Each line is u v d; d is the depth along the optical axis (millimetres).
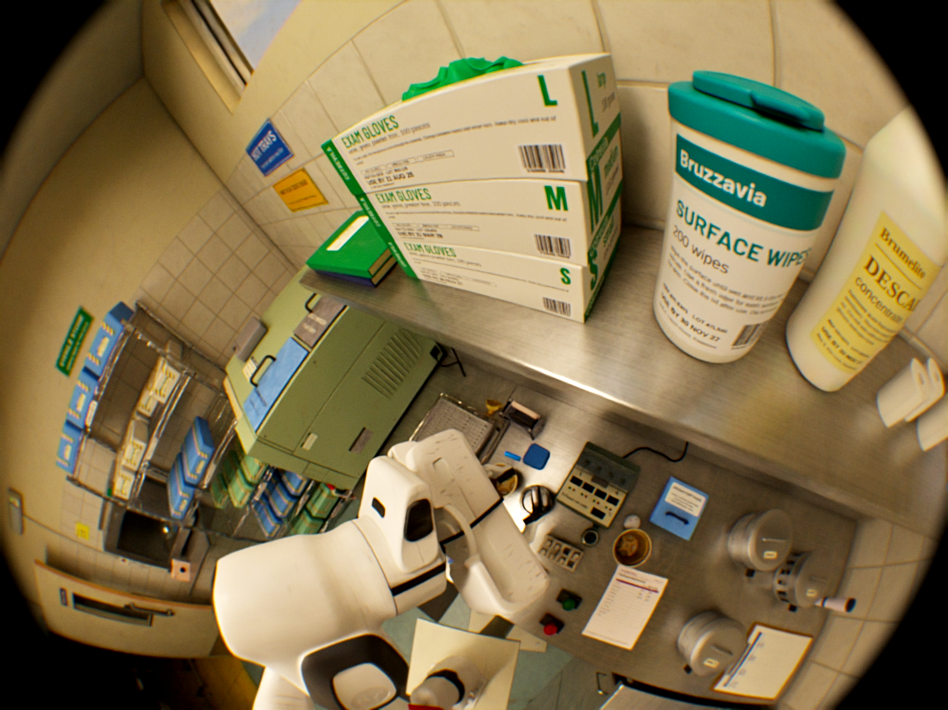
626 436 712
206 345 1129
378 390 857
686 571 453
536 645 994
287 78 293
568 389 225
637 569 512
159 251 778
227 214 1012
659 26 90
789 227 69
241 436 586
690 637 310
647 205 253
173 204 755
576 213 153
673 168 116
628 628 428
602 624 460
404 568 160
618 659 383
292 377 629
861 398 85
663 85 137
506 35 163
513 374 868
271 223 1027
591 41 135
